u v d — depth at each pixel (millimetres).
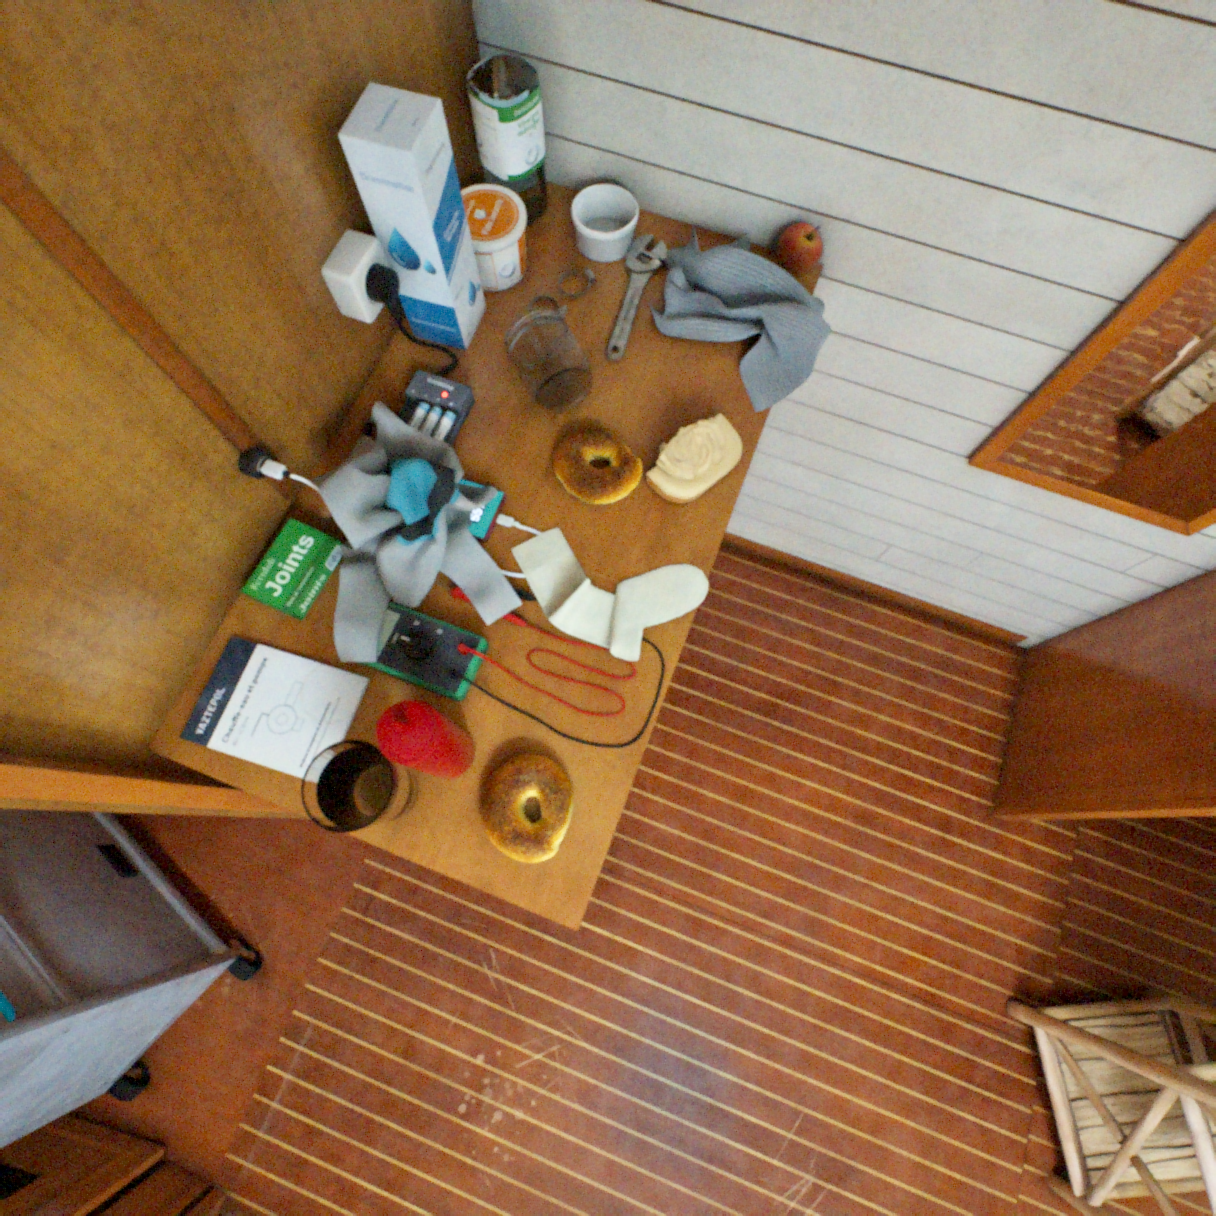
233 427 643
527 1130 1351
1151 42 586
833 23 657
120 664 620
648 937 1463
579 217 893
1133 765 1177
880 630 1688
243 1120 1351
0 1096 941
